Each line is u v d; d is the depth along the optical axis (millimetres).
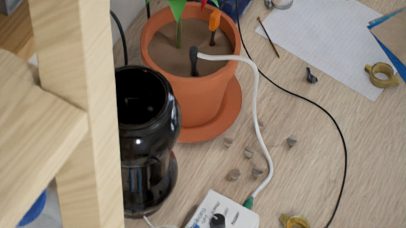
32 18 612
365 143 1452
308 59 1551
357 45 1572
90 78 627
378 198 1392
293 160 1429
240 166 1420
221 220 1286
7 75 665
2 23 914
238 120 1473
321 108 1488
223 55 1322
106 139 692
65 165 718
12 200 603
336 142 1452
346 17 1610
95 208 737
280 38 1577
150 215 1363
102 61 634
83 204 743
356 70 1539
